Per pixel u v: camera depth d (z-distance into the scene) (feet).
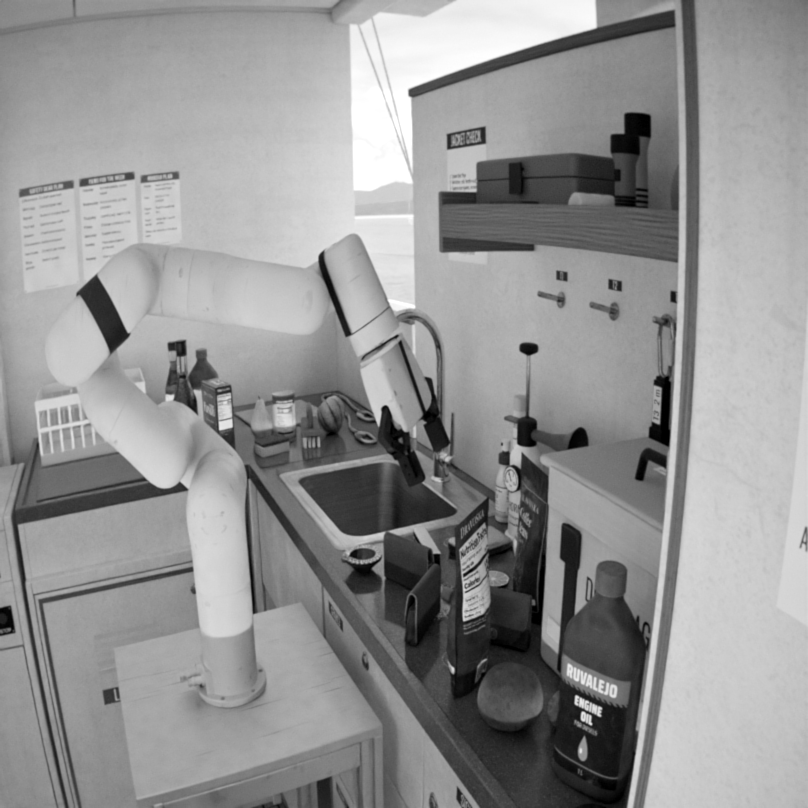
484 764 2.848
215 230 8.091
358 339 3.325
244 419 8.018
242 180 8.068
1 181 6.949
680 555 1.656
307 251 8.591
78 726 6.278
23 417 7.684
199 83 7.579
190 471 3.875
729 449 1.460
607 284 4.107
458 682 3.342
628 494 2.881
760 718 1.423
